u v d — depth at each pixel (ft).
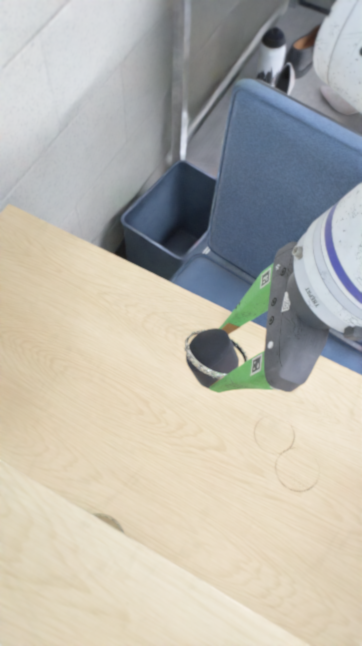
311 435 2.961
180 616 1.431
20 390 3.038
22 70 3.402
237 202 3.857
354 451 2.929
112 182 5.101
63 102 3.908
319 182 3.339
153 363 3.116
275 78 6.206
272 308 1.784
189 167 5.538
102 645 1.402
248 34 6.476
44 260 3.384
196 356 2.092
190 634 1.415
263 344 3.176
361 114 6.198
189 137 6.275
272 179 3.522
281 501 2.817
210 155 5.923
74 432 2.946
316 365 3.127
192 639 1.410
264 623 1.428
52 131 3.944
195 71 5.631
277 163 3.416
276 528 2.763
